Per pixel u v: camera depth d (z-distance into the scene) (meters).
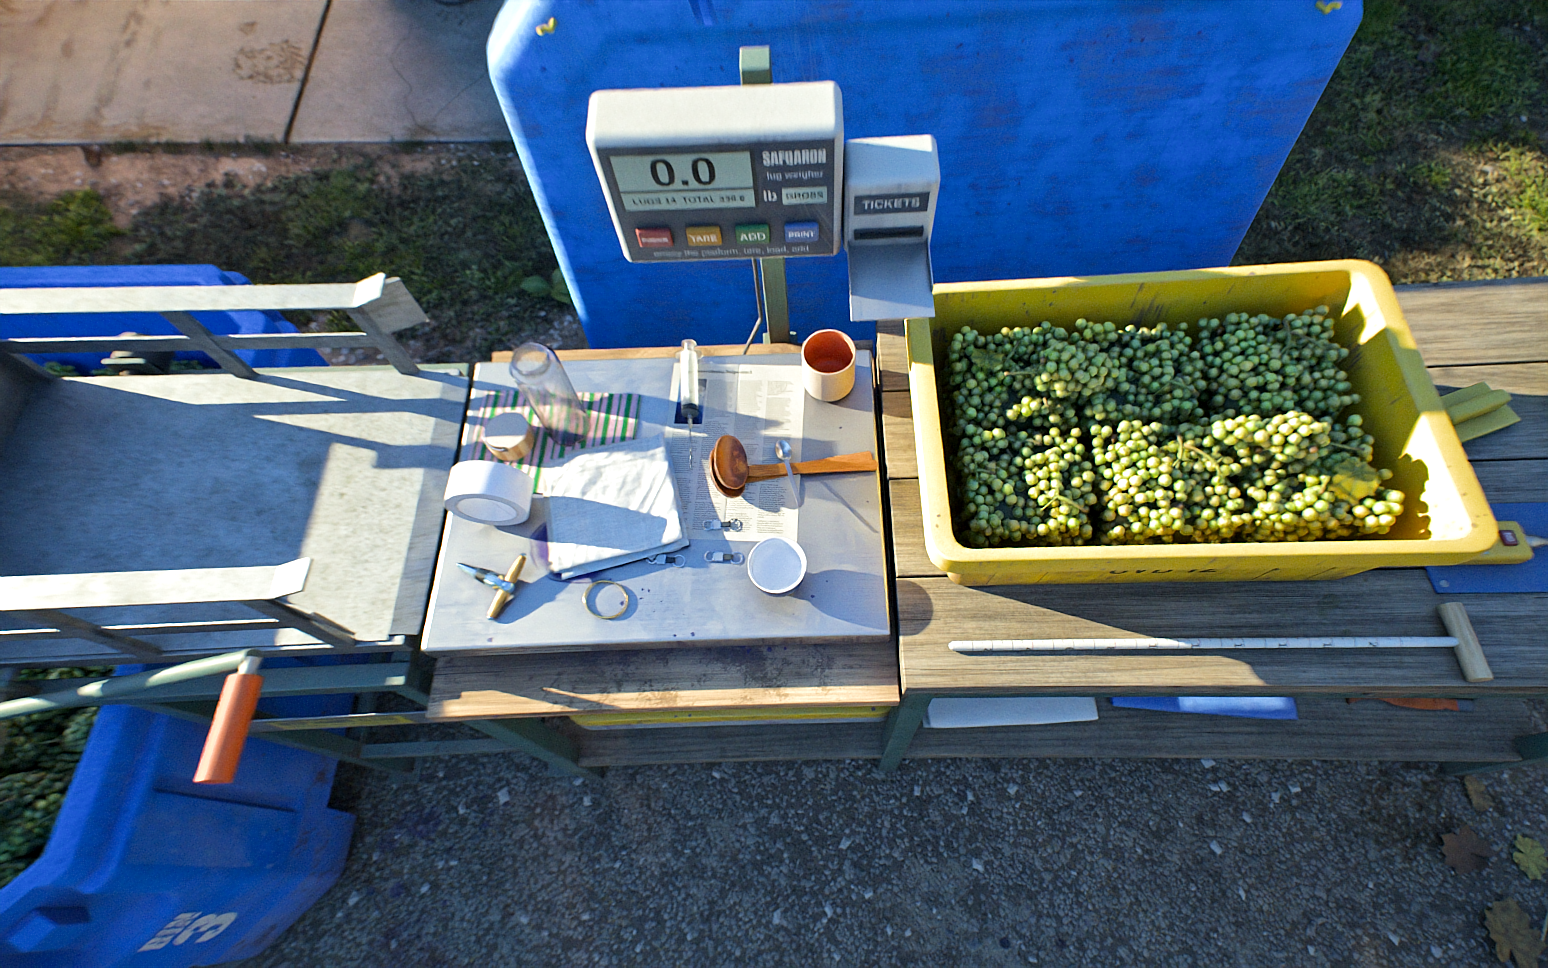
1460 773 1.761
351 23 3.036
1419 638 1.048
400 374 1.310
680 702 1.135
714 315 1.627
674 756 1.657
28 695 1.157
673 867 1.762
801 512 1.175
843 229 0.992
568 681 1.155
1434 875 1.713
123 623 1.146
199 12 3.080
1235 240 1.489
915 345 1.072
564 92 1.243
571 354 1.406
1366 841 1.742
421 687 1.184
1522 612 1.075
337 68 2.934
